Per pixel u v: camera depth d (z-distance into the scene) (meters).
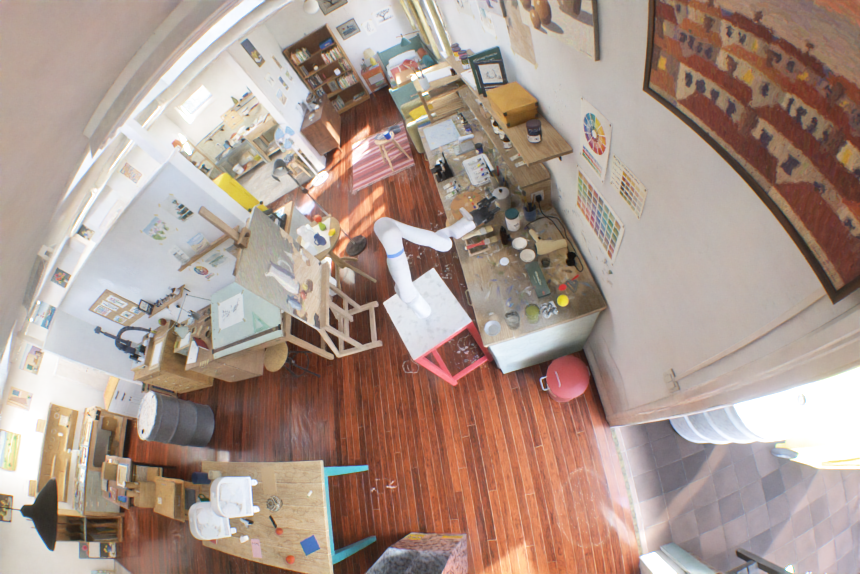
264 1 1.670
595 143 0.921
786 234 0.282
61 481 2.991
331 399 2.837
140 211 1.929
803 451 0.818
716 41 0.246
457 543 1.645
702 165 0.452
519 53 1.174
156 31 0.452
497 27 1.238
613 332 1.405
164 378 3.257
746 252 0.398
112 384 3.846
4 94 0.129
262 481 1.884
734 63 0.237
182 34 0.463
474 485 1.990
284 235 2.137
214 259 2.616
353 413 2.674
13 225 0.433
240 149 6.398
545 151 1.199
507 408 2.157
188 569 2.517
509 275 1.670
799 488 0.834
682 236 0.622
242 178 6.672
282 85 4.232
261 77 3.638
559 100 1.047
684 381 0.761
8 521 1.746
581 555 1.442
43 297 3.707
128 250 2.248
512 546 1.666
